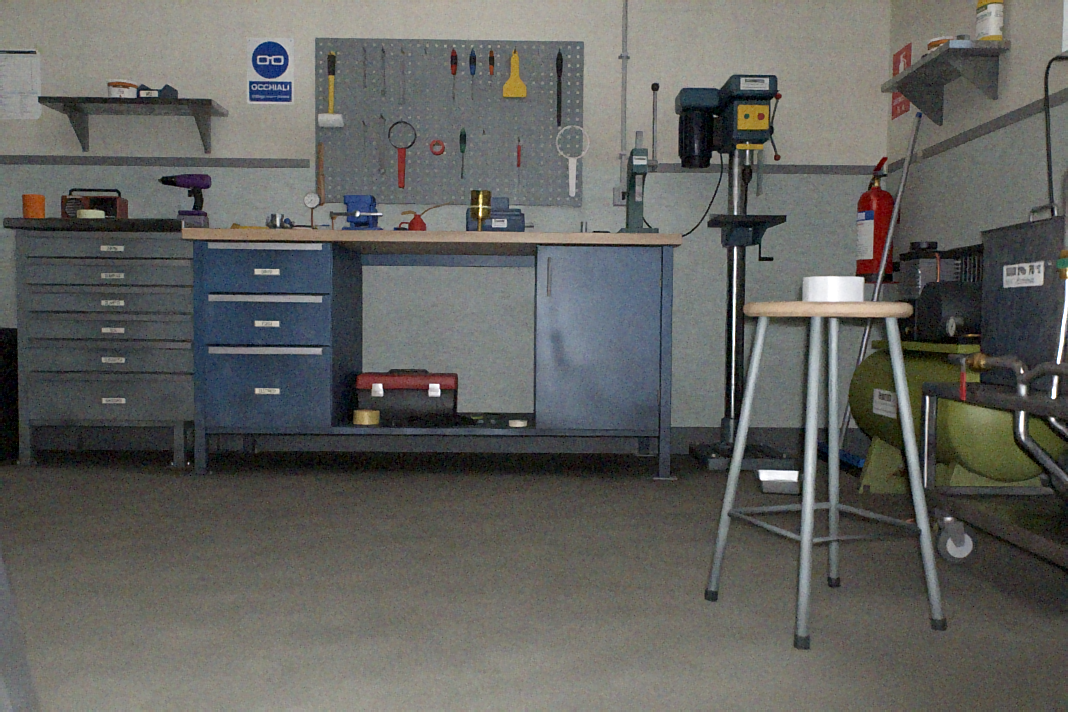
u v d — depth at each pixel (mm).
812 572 2232
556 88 4118
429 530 2636
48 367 3667
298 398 3487
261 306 3471
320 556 2338
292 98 4117
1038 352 2041
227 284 3466
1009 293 2165
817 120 4159
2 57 4093
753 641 1746
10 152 4112
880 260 3961
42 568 2207
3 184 4117
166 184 4030
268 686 1512
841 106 4158
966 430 2545
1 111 4103
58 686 1507
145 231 3701
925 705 1462
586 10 4124
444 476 3543
